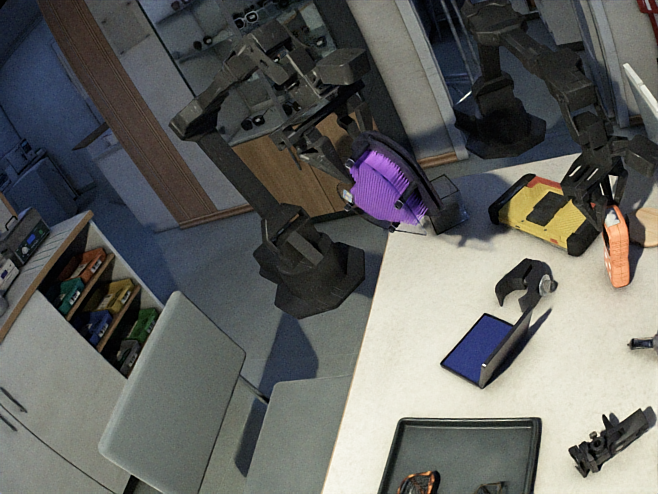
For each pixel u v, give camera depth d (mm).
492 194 983
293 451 1033
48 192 4974
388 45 2213
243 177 897
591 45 2243
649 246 683
